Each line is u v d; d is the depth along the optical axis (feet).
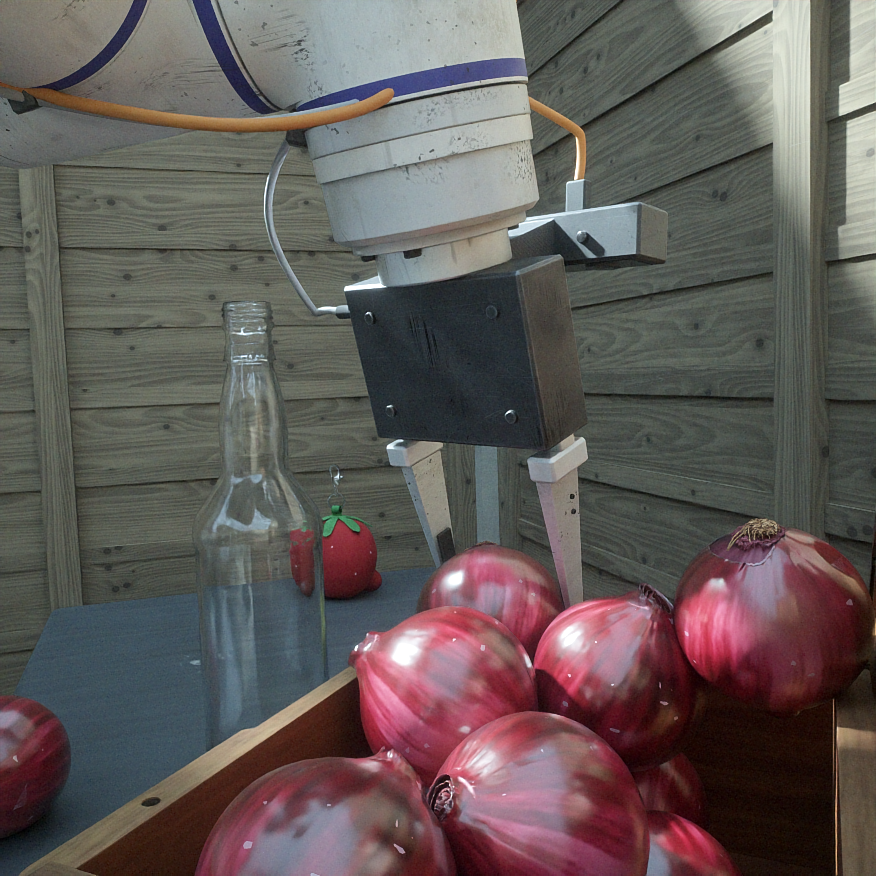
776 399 2.225
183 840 0.892
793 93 2.104
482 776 0.875
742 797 1.383
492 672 1.073
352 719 1.213
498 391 1.203
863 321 2.007
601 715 1.117
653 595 1.216
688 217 2.637
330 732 1.159
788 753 1.346
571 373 1.218
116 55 1.006
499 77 1.069
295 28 1.048
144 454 3.719
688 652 1.128
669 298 2.757
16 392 3.532
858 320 2.022
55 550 3.577
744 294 2.406
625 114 2.955
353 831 0.721
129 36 0.998
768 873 1.337
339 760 0.815
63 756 1.568
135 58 1.036
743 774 1.379
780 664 1.029
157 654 2.576
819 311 2.102
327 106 1.036
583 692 1.129
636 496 3.030
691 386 2.653
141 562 3.739
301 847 0.707
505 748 0.894
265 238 3.817
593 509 3.341
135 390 3.681
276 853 0.708
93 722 2.074
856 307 2.025
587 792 0.851
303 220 3.874
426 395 1.299
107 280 3.625
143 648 2.639
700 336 2.612
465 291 1.175
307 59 1.067
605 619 1.175
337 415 3.984
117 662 2.515
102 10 0.937
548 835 0.824
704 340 2.594
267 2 1.029
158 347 3.705
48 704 2.202
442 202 1.081
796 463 2.168
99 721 2.079
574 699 1.136
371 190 1.094
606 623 1.168
